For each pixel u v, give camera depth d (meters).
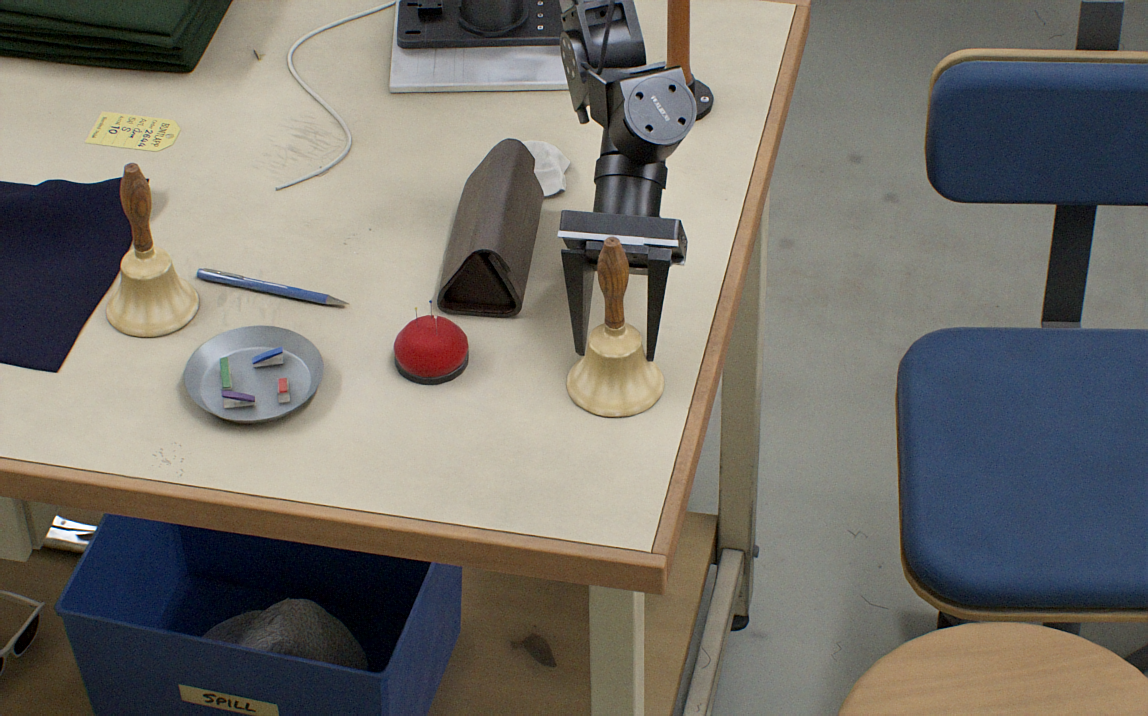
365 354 2.338
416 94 2.615
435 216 2.476
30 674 3.008
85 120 2.595
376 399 2.296
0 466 2.243
